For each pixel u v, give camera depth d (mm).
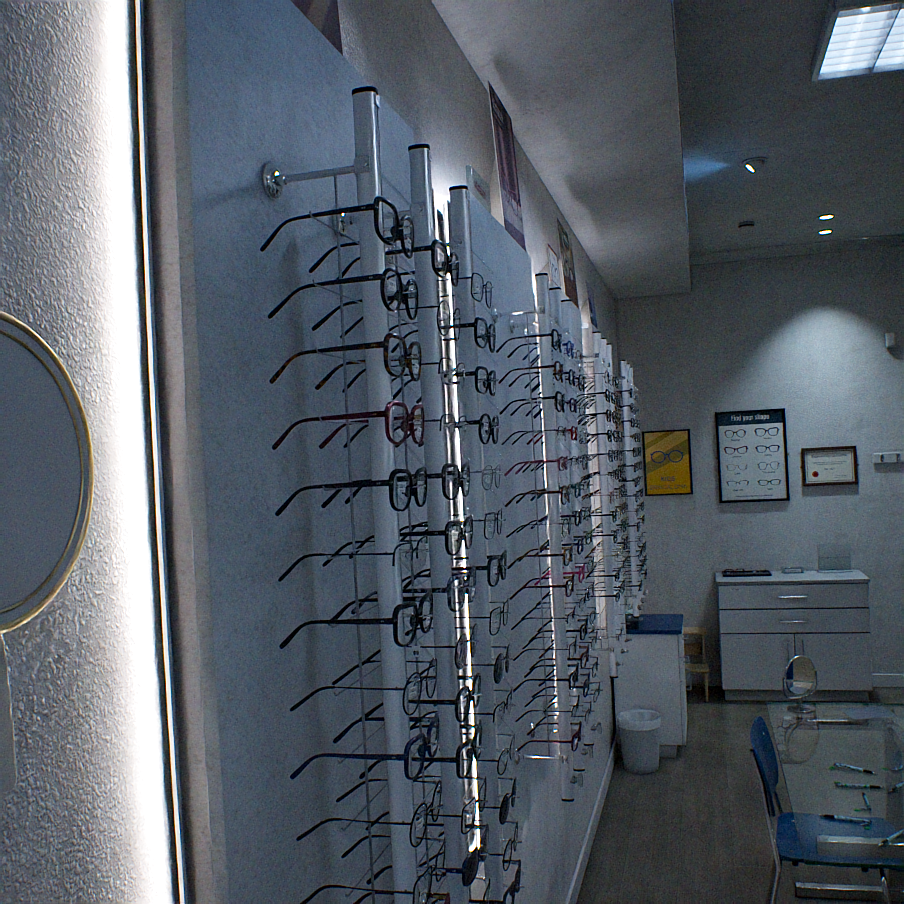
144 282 991
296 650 1109
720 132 4067
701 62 3295
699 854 3977
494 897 1471
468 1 2226
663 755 5260
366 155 1055
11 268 794
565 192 3967
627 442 4619
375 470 1059
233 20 1028
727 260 6689
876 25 2933
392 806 1059
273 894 1015
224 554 955
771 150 4352
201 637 928
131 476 952
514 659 2215
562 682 2242
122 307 951
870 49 3121
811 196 5225
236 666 966
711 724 5831
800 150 4368
